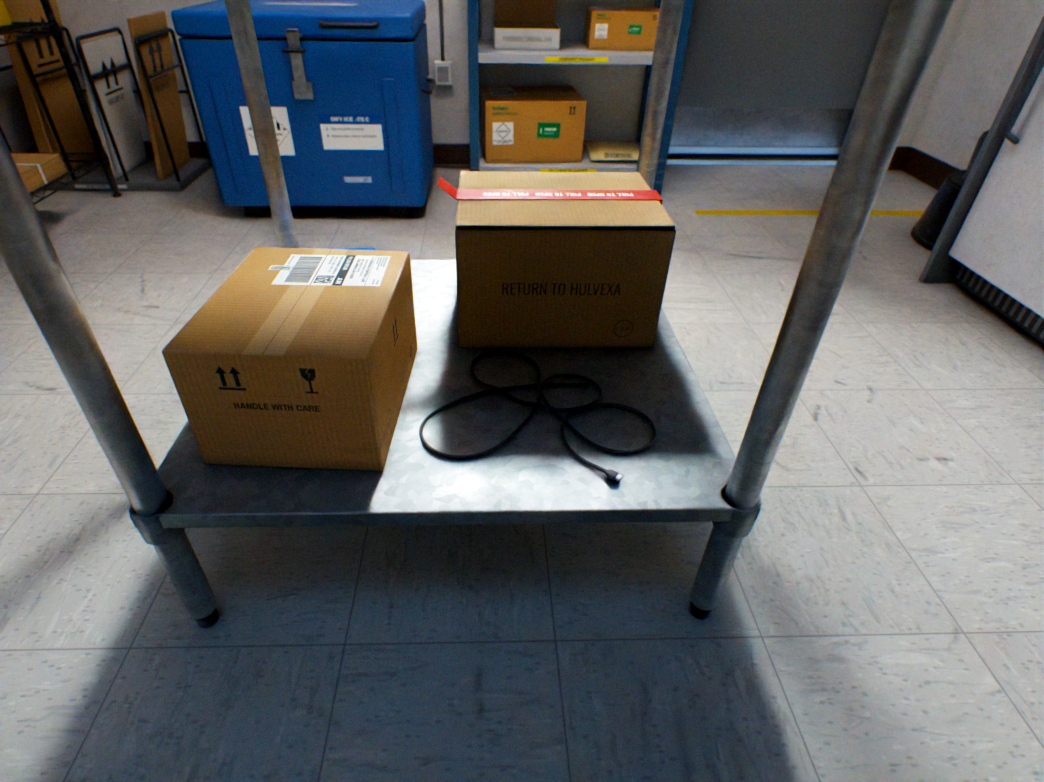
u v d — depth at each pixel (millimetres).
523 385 945
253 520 740
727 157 2875
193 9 1801
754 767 745
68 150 2418
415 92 1937
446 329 1090
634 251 940
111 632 877
